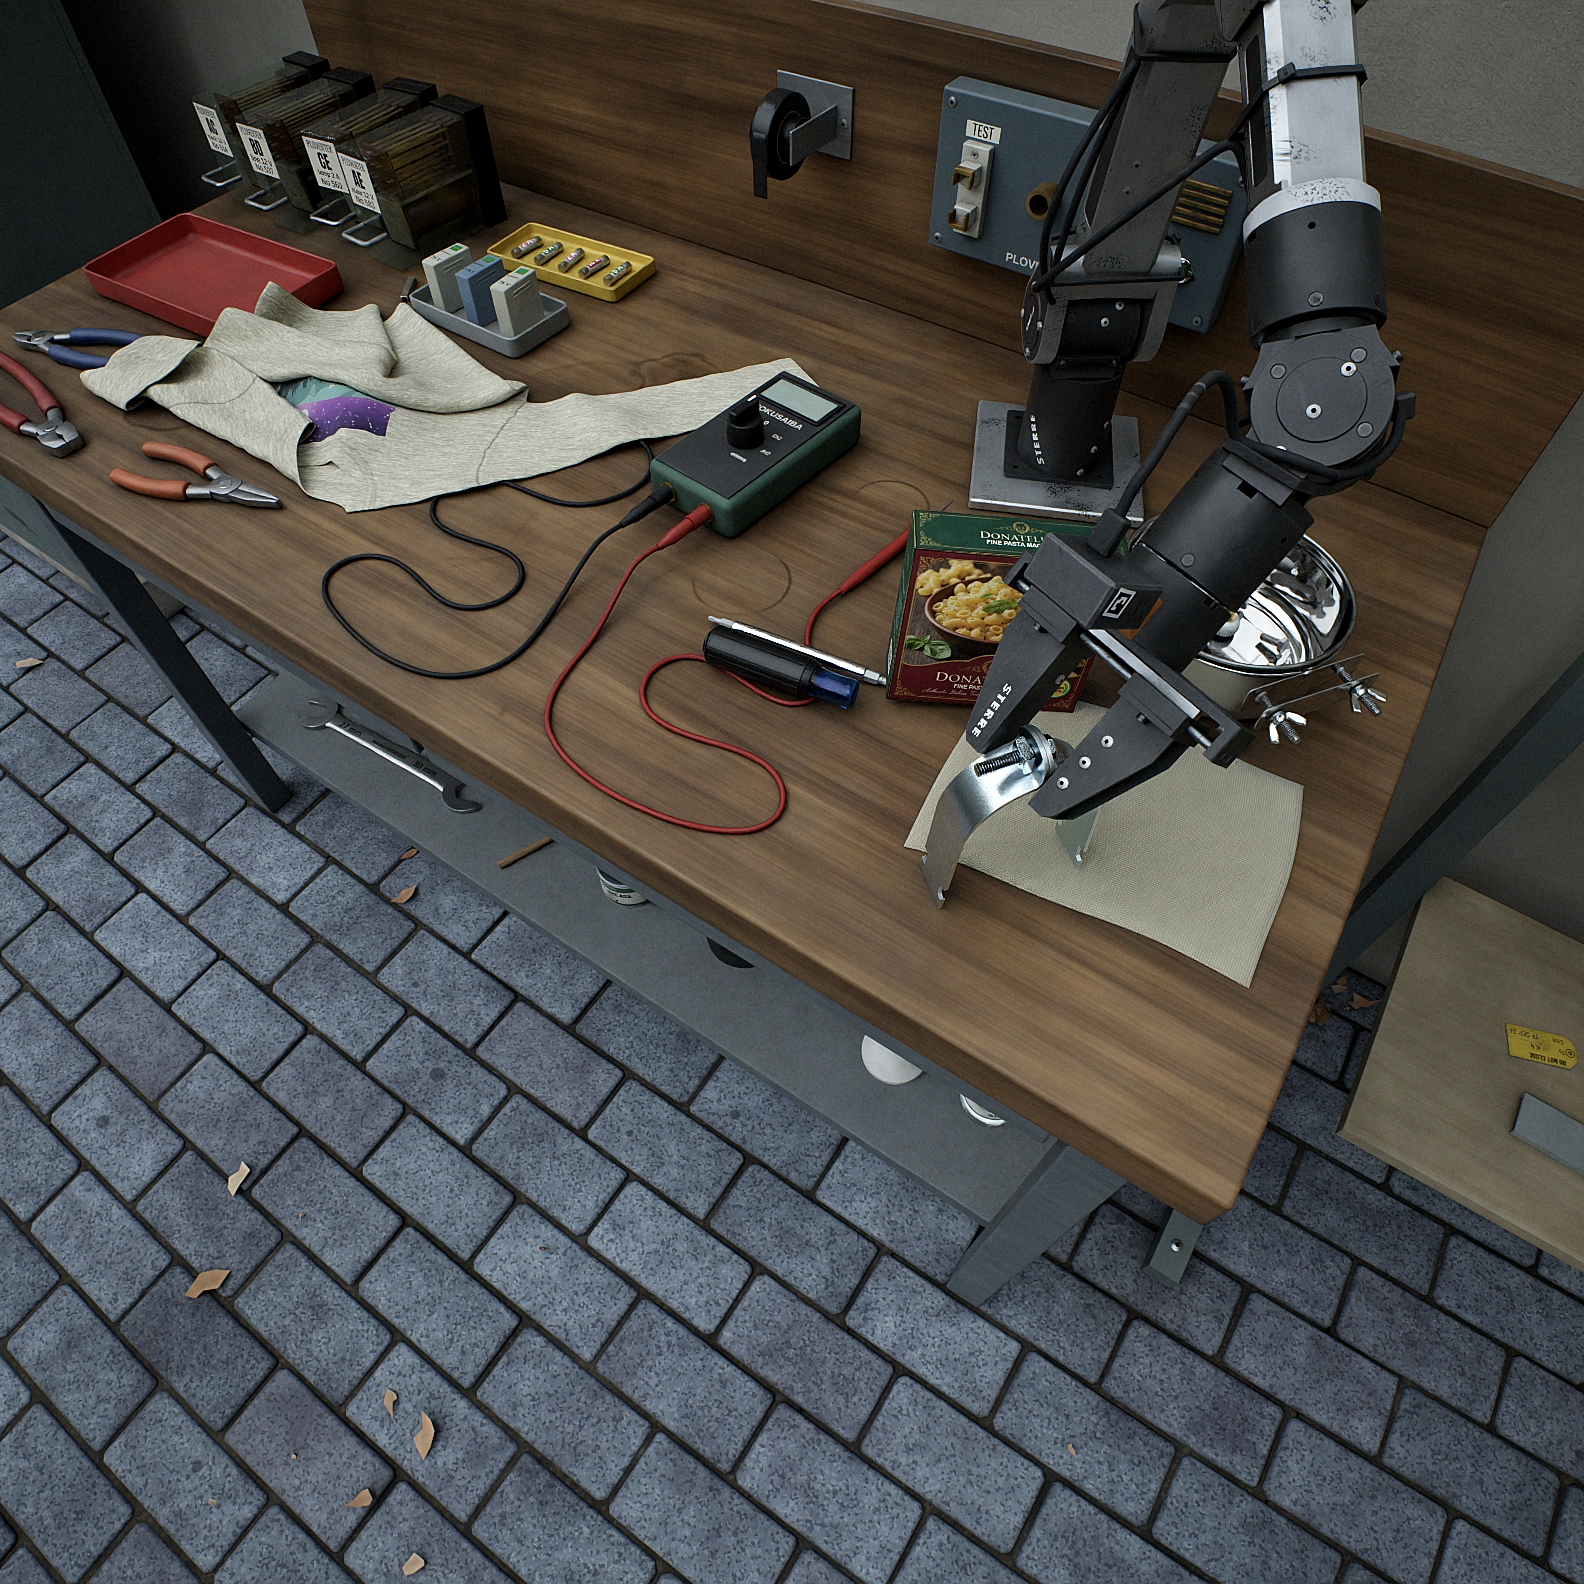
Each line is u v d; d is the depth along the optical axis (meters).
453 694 0.691
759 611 0.735
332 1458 1.091
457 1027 1.390
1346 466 0.420
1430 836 0.991
